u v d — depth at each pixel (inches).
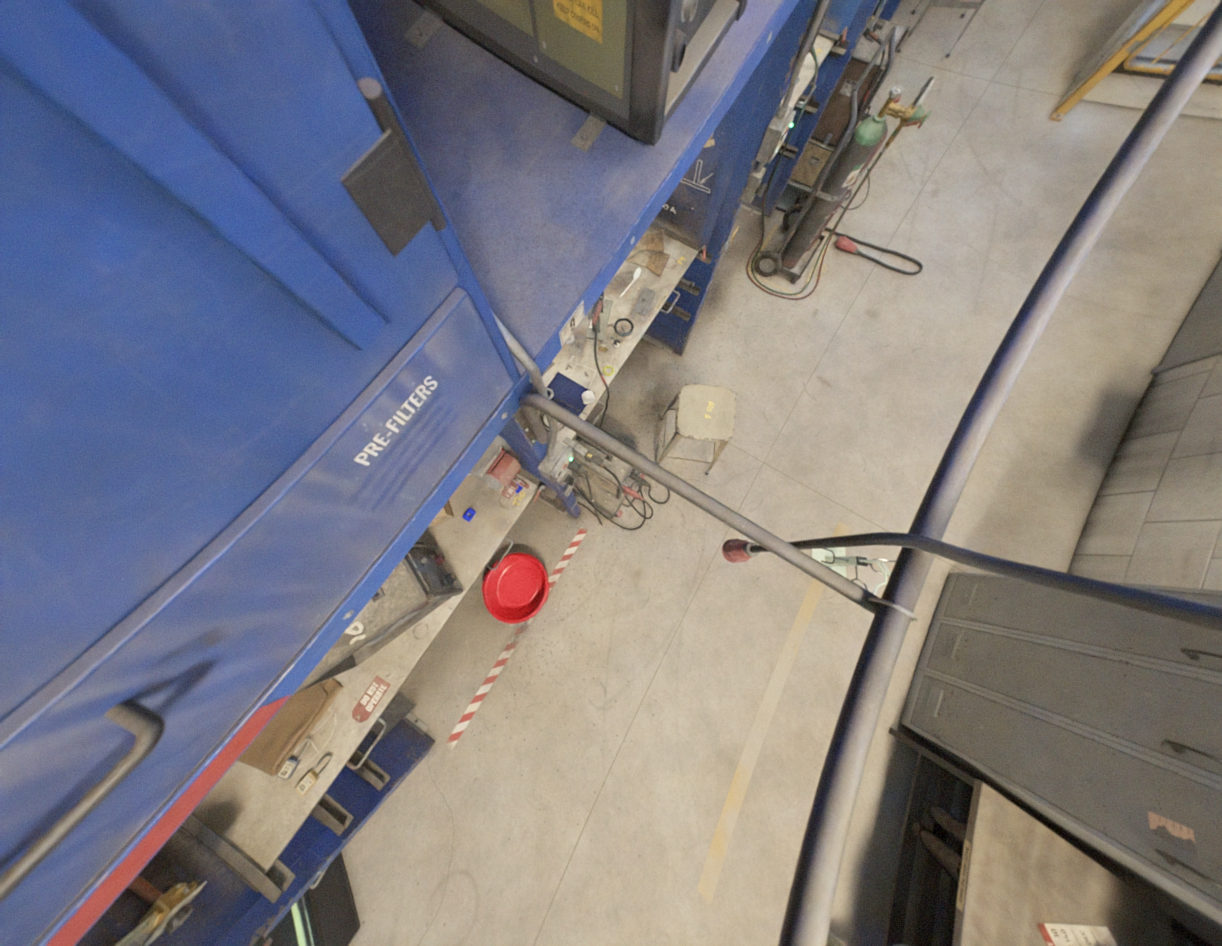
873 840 81.85
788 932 17.70
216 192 8.47
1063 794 62.89
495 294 29.04
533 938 77.60
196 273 9.49
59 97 6.99
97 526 10.76
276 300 10.91
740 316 114.82
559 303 28.90
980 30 140.89
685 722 85.89
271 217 9.27
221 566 14.04
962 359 110.75
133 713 14.19
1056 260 26.67
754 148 58.67
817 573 22.36
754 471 101.65
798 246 108.62
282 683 22.32
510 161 32.40
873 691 19.53
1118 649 65.67
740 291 117.19
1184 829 54.93
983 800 68.34
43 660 11.82
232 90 8.77
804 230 104.58
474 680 87.78
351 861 80.45
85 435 9.63
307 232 10.74
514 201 31.37
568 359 70.32
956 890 76.22
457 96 33.96
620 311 73.23
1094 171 125.96
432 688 87.41
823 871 17.82
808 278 118.36
